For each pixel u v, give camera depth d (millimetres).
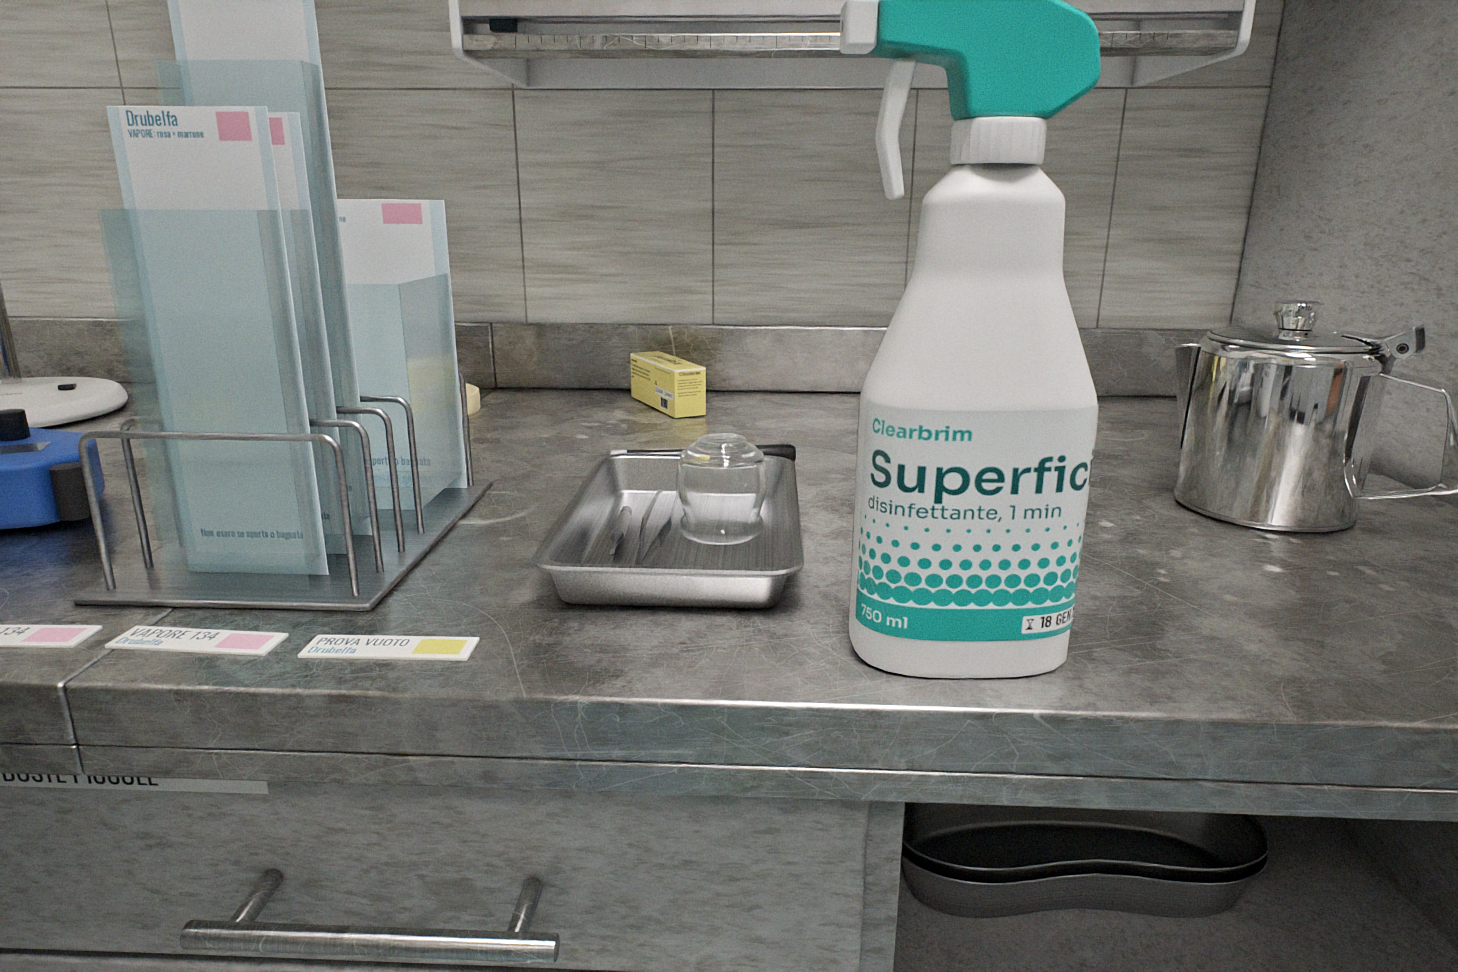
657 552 526
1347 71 762
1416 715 365
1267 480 560
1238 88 885
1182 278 938
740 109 912
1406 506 616
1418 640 427
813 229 941
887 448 367
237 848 447
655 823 431
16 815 447
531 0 698
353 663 401
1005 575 375
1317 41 805
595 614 450
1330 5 787
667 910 445
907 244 941
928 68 887
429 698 378
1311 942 592
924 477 364
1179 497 617
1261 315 886
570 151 931
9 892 461
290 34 466
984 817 681
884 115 347
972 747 372
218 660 404
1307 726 362
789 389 975
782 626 438
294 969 468
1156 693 380
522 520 582
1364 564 517
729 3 692
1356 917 613
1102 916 612
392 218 583
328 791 435
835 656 409
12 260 991
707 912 445
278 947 407
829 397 952
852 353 960
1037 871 591
